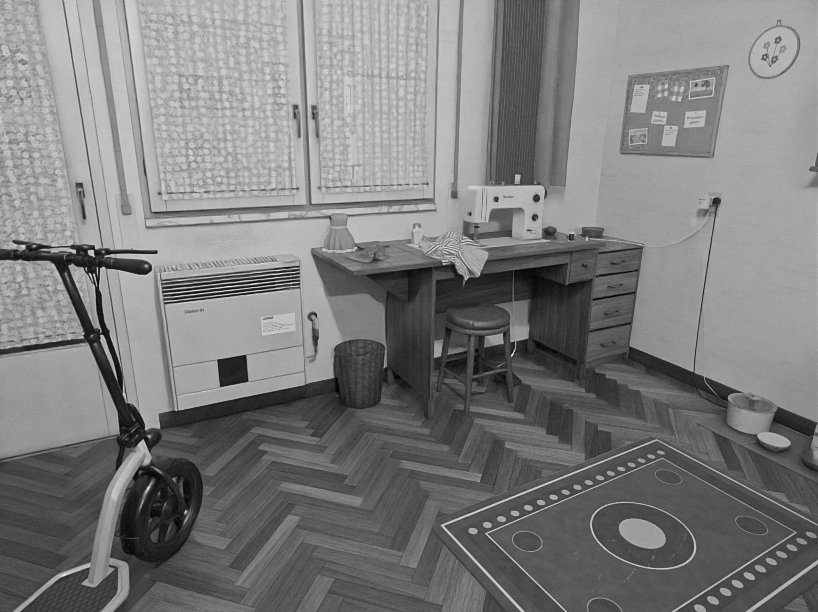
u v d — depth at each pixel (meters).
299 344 2.511
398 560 1.719
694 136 2.744
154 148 2.137
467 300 3.025
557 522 1.887
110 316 2.255
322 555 1.736
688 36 2.715
